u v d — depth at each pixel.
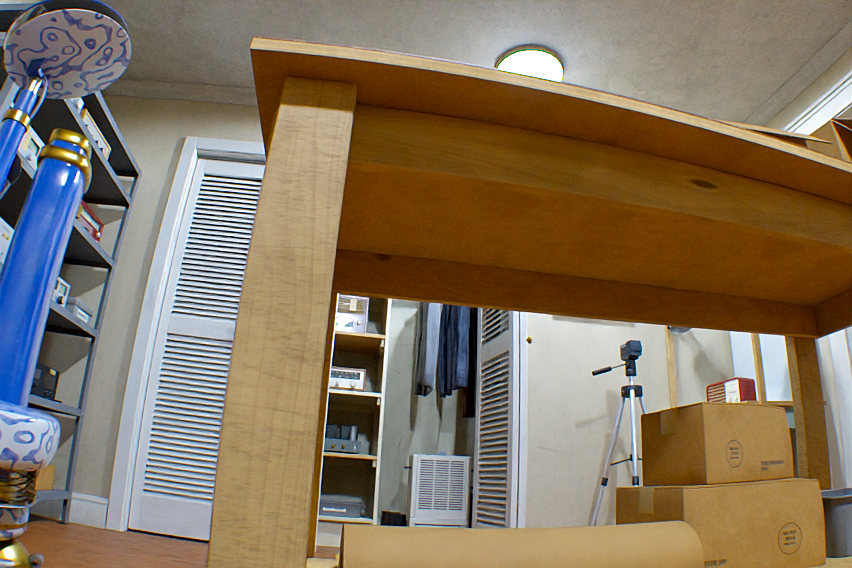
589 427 2.629
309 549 0.883
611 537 0.584
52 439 0.826
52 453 0.842
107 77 1.070
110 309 2.429
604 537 0.583
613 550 0.567
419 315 3.393
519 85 0.603
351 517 2.656
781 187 0.738
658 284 1.166
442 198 0.866
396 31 2.503
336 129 0.586
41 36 0.868
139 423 2.300
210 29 2.486
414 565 0.523
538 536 0.577
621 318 1.130
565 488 2.497
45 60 0.922
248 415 0.464
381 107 0.653
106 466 2.171
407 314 3.527
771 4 2.052
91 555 1.501
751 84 2.574
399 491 3.116
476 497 2.444
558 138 0.683
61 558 1.364
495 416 2.417
